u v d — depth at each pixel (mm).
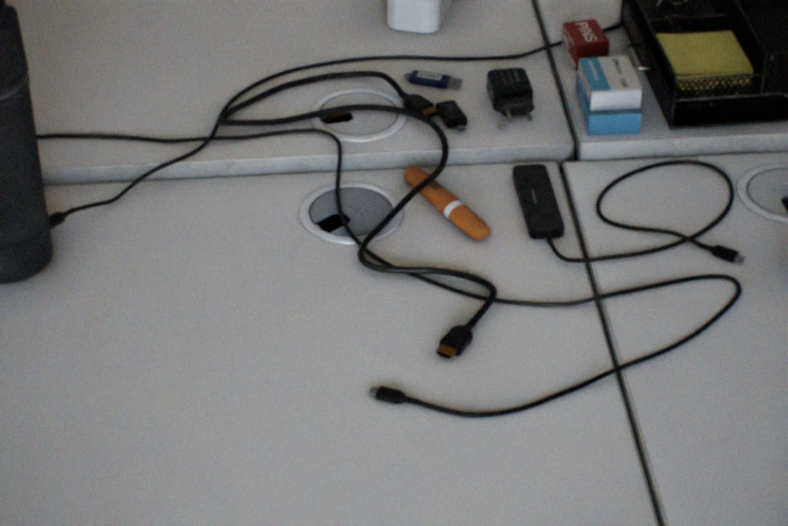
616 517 1350
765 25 1812
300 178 1698
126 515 1349
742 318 1526
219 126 1738
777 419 1427
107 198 1671
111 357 1493
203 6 1922
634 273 1575
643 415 1430
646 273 1575
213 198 1672
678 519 1340
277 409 1443
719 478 1374
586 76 1713
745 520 1339
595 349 1503
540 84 1801
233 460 1397
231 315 1537
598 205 1649
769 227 1629
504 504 1360
